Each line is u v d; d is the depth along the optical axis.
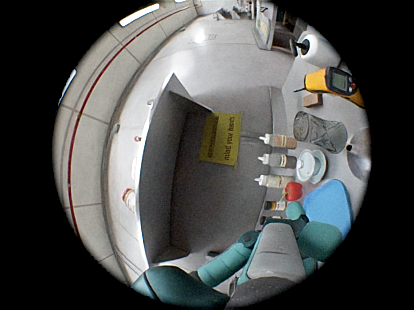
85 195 0.553
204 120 0.635
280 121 0.512
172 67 0.853
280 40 0.636
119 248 0.670
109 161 0.871
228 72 0.669
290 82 0.386
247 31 0.785
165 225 0.518
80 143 0.533
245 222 0.481
